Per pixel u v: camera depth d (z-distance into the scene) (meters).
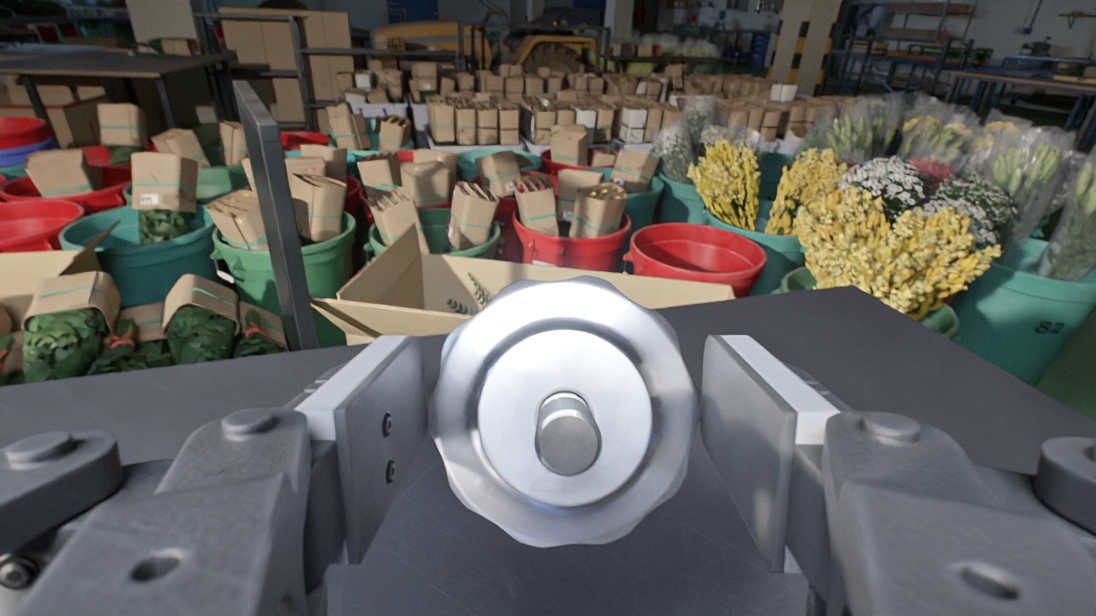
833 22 7.162
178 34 5.139
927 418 0.431
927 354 0.514
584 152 2.722
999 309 1.816
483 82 4.456
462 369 0.105
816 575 0.061
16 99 3.638
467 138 3.049
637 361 0.102
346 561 0.072
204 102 5.451
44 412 0.397
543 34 5.677
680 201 2.530
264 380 0.440
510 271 1.625
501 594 0.288
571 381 0.097
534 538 0.103
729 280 1.633
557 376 0.097
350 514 0.071
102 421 0.391
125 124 2.583
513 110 3.018
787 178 2.116
